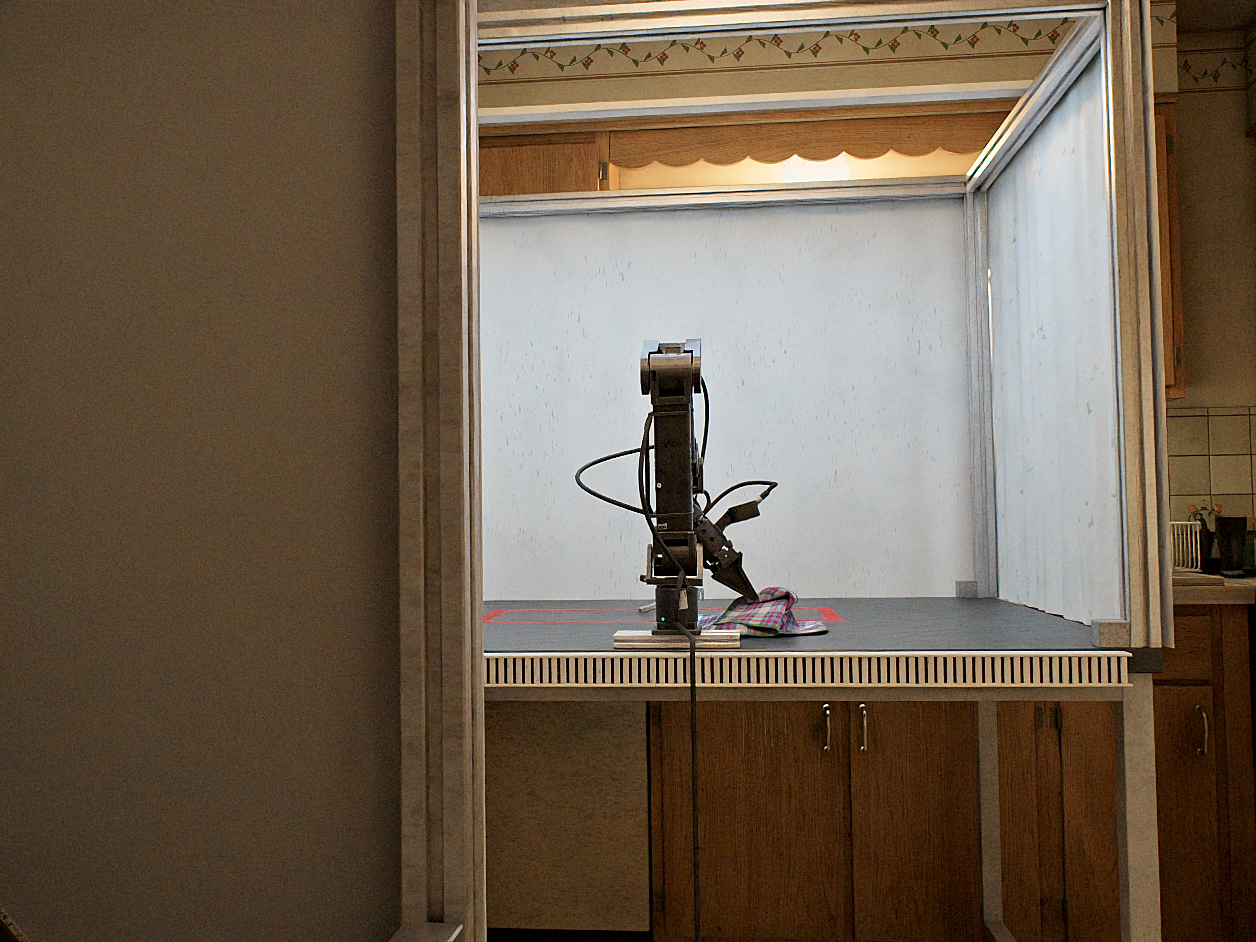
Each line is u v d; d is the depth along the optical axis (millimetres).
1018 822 2523
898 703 2560
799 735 2580
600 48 2983
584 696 1577
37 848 721
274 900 699
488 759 2660
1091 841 2506
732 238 2535
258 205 719
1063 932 2519
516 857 2644
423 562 656
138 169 731
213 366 719
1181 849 2486
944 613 2052
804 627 1810
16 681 727
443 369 658
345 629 701
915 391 2480
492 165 3010
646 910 2608
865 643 1600
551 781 2643
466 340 668
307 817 699
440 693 660
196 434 718
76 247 734
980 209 2431
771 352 2510
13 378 736
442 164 663
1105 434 1738
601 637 1732
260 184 719
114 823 715
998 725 2536
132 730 716
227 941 702
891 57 2905
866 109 2898
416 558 655
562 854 2633
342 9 717
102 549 723
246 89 723
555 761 2644
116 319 728
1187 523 2549
